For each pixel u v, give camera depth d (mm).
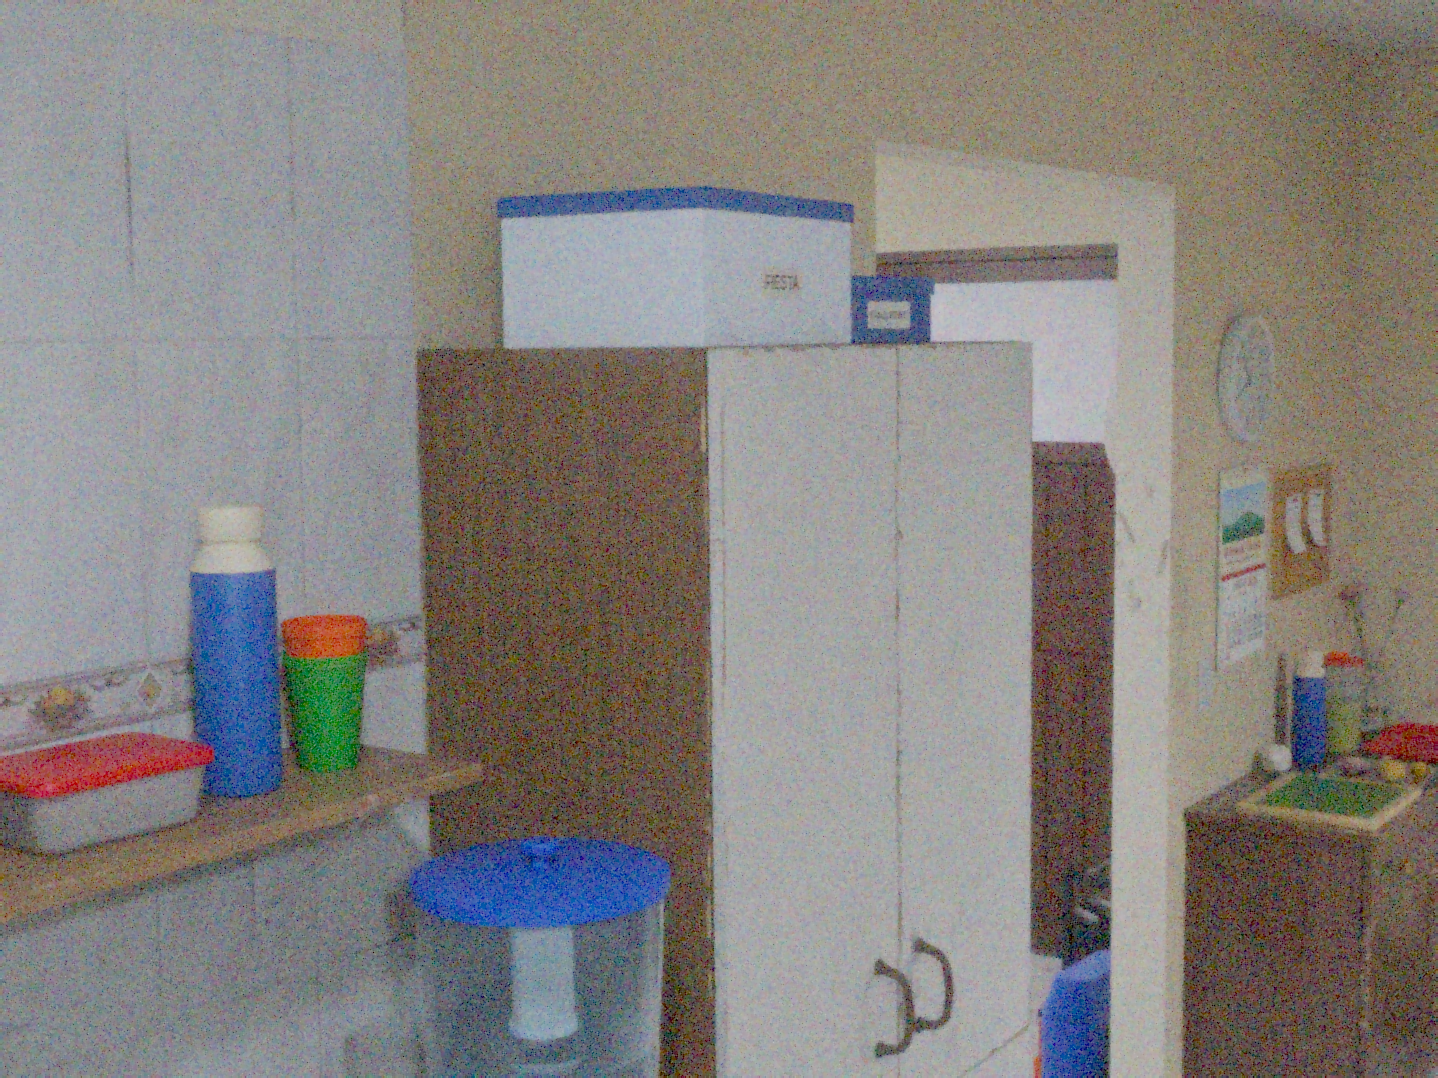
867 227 2844
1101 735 5406
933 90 2991
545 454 1971
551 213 1998
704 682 1881
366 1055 2056
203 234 1821
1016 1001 2460
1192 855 4047
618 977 1978
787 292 2069
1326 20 4291
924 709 2215
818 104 2715
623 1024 1980
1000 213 5420
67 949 1732
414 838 2101
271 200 1888
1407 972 4113
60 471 1702
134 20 1744
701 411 1854
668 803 1920
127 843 1572
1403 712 4903
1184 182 3875
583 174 2288
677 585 1890
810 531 1989
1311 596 4693
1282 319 4415
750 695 1910
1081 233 5287
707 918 1905
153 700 1798
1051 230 5337
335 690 1808
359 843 2032
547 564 1983
